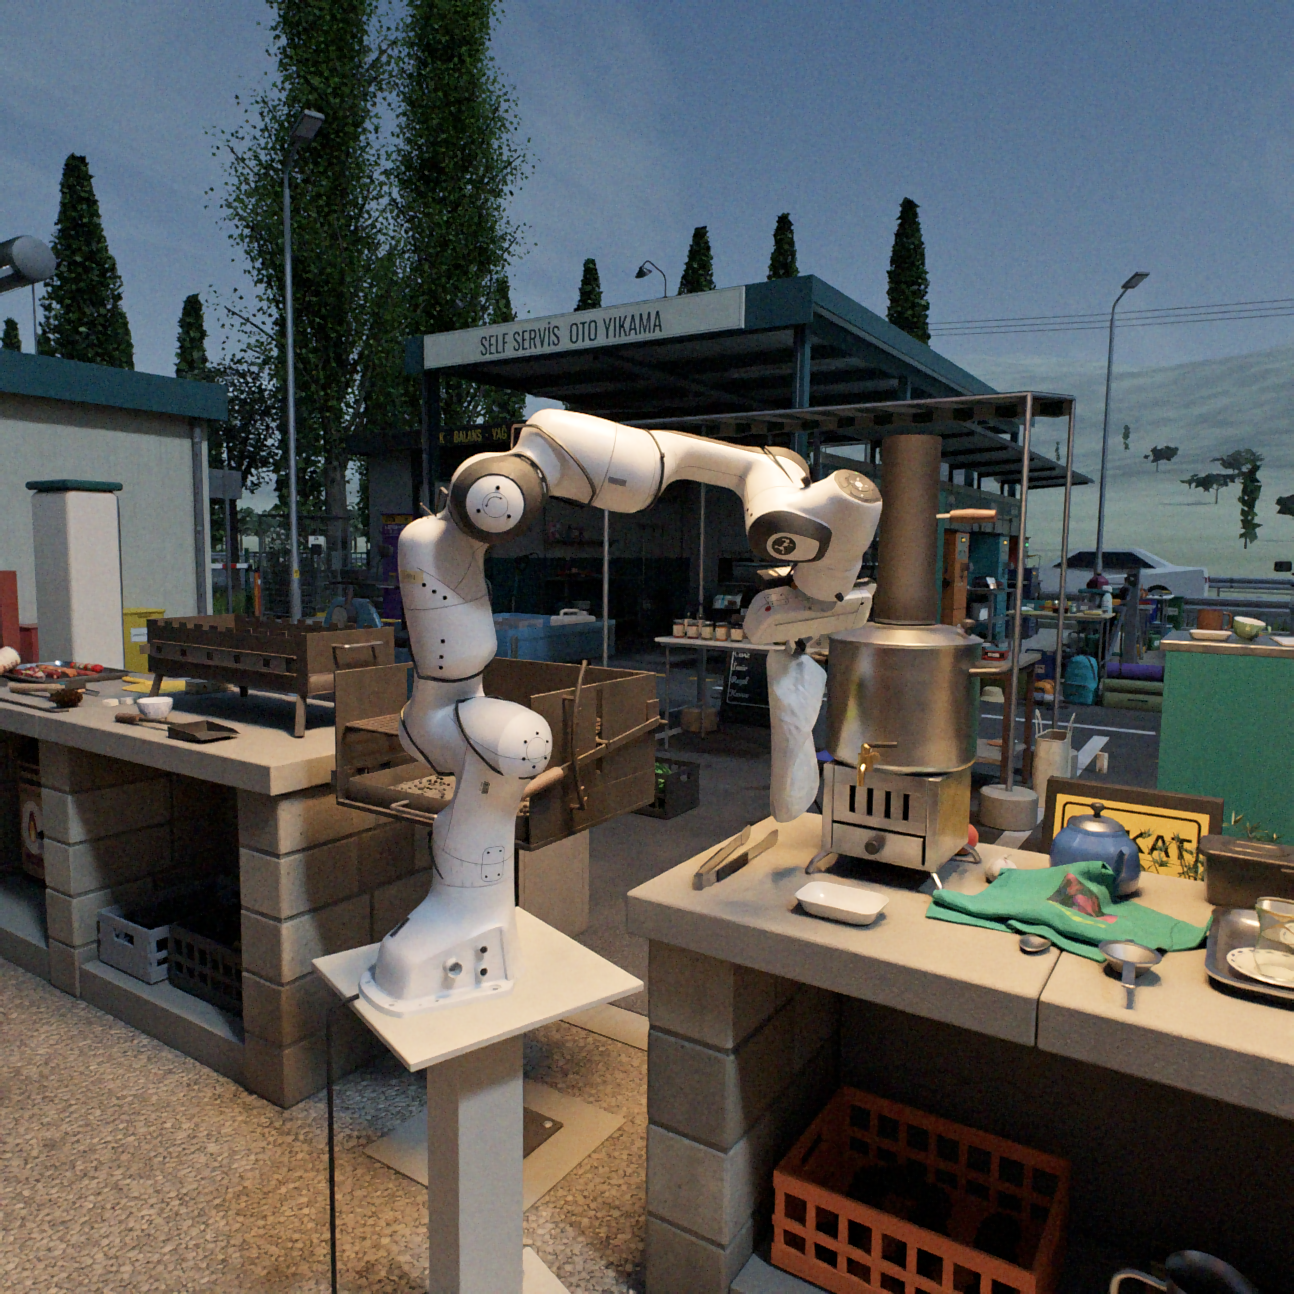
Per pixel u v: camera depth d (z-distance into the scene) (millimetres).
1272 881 1425
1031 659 4923
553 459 1166
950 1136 1650
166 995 2424
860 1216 1437
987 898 1474
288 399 10100
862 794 1546
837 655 1554
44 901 3044
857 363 10988
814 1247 1490
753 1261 1544
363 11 18417
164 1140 1994
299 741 2224
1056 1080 1627
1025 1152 1581
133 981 2499
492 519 1111
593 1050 2374
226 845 2940
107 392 8794
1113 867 1454
